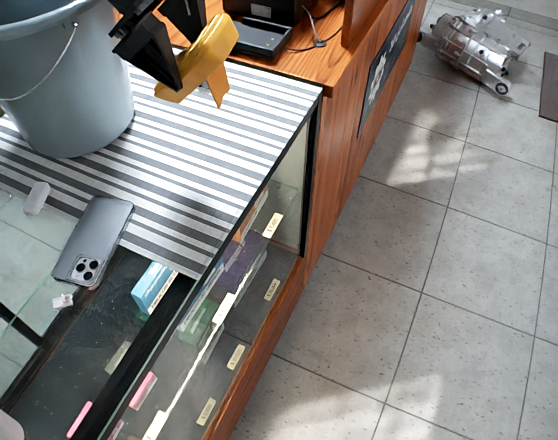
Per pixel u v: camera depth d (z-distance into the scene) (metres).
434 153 2.052
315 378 1.457
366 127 1.584
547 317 1.566
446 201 1.885
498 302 1.606
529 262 1.705
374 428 1.359
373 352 1.506
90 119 0.673
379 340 1.531
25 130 0.670
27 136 0.687
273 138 0.753
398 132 2.132
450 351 1.502
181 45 0.927
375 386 1.438
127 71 0.716
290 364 1.485
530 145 2.091
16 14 0.689
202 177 0.704
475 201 1.885
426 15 2.801
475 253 1.732
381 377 1.455
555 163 2.022
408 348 1.512
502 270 1.686
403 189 1.924
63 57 0.566
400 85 2.212
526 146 2.087
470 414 1.375
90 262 0.601
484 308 1.593
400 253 1.736
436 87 2.343
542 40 2.660
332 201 1.450
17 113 0.632
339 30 0.952
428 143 2.090
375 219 1.831
